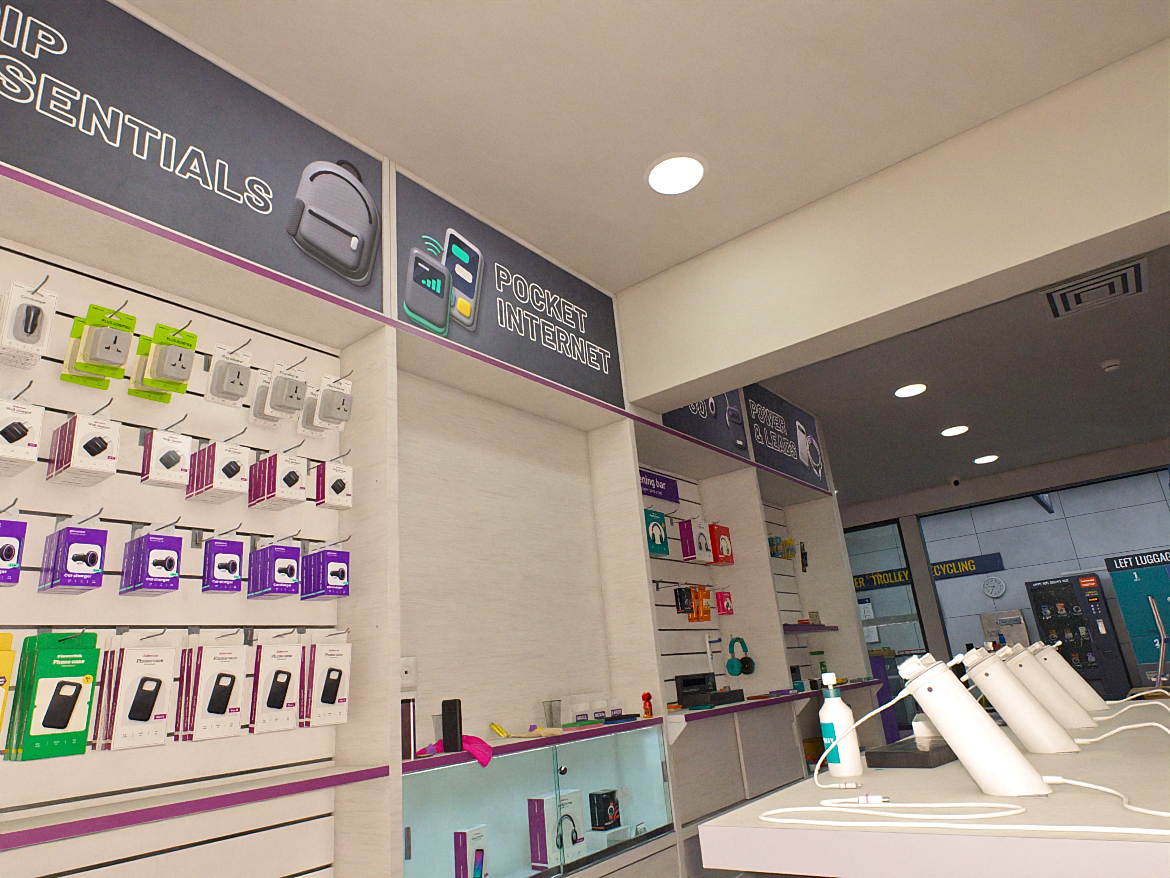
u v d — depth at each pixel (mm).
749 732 3217
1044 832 627
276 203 1940
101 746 1435
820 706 4705
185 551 1732
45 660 1341
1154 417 6048
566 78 2099
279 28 1860
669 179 2543
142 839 1514
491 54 1996
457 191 2525
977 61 2181
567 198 2617
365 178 2228
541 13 1889
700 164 2494
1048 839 607
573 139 2336
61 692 1352
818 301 2676
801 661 4679
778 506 5054
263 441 1967
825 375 4475
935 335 4057
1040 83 2292
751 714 3274
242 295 1911
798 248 2768
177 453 1632
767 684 3722
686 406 3565
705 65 2101
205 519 1789
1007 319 3944
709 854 780
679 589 3430
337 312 2038
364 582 1959
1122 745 1062
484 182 2493
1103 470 6939
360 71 2009
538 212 2678
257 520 1895
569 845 2280
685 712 2831
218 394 1799
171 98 1774
